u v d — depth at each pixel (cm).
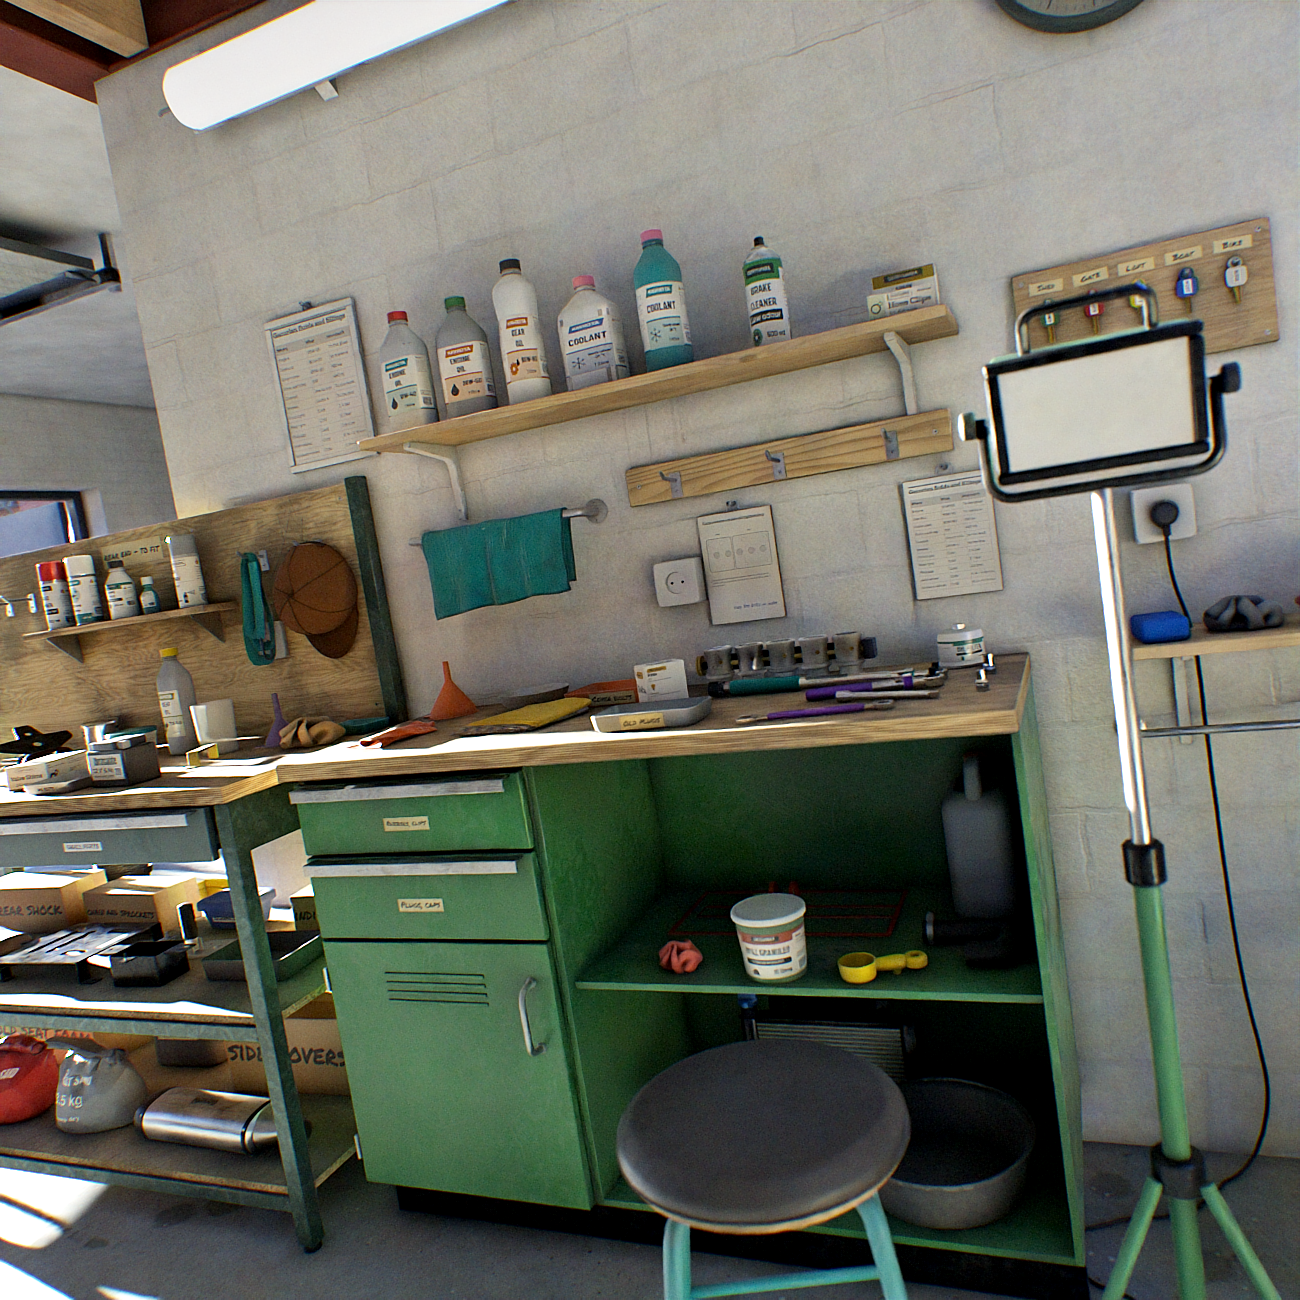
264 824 182.2
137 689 245.6
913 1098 167.3
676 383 171.8
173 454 235.0
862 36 165.5
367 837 168.7
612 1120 168.8
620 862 181.8
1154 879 107.0
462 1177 171.2
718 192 178.1
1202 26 147.7
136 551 239.2
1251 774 158.9
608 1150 166.4
